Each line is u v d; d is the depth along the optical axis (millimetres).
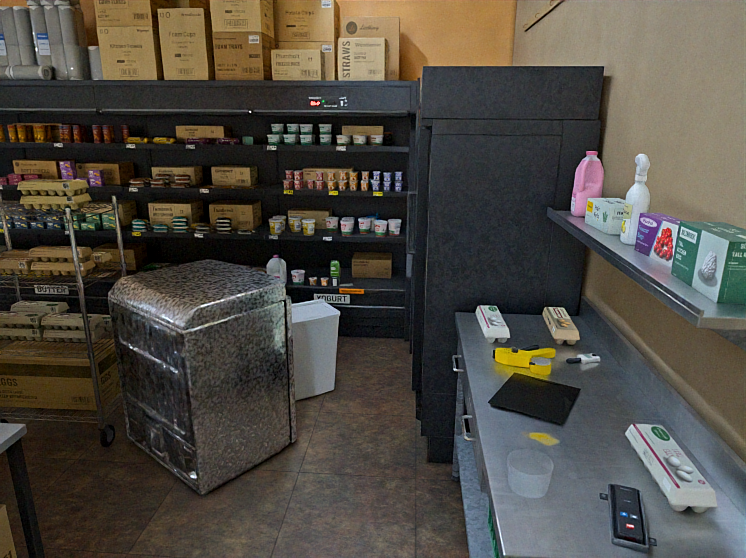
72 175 4651
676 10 1747
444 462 2907
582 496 1314
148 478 2771
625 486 1310
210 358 2481
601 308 2356
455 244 2559
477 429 1616
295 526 2452
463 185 2477
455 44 4775
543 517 1243
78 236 5326
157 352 2589
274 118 4838
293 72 4061
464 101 2372
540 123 2374
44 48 4289
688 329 1612
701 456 1436
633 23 2096
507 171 2444
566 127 2370
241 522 2474
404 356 4217
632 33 2103
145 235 4688
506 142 2408
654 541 1171
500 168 2442
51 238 5355
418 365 2810
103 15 4027
